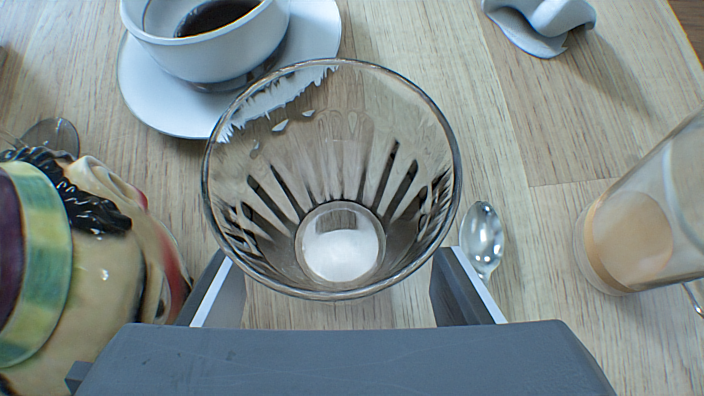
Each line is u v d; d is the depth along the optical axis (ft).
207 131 0.774
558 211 0.782
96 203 0.411
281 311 0.731
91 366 0.272
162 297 0.475
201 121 0.784
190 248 0.767
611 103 0.860
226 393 0.217
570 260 0.752
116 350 0.238
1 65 0.919
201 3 0.863
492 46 0.904
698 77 0.893
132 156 0.828
